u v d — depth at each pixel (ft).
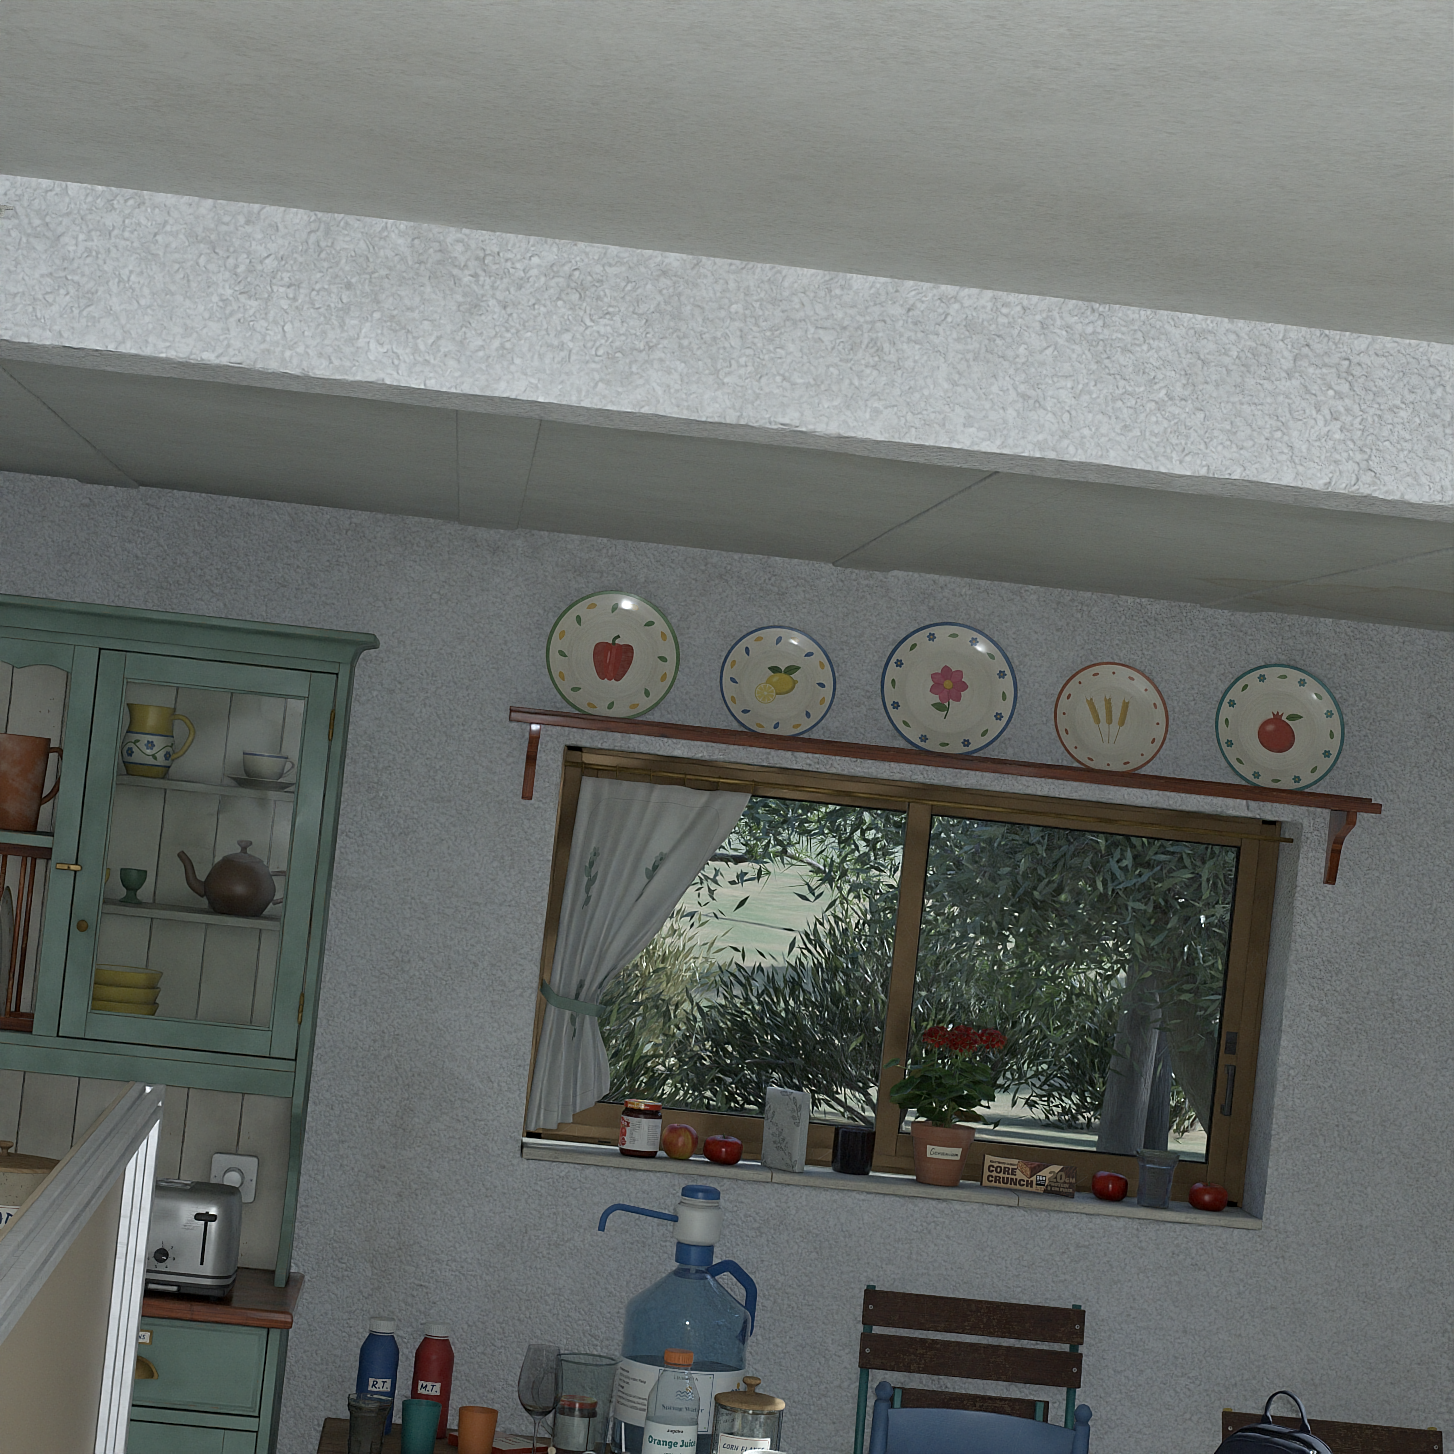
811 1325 22.157
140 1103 10.827
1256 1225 22.308
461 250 10.042
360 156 9.027
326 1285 21.935
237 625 20.857
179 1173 21.875
